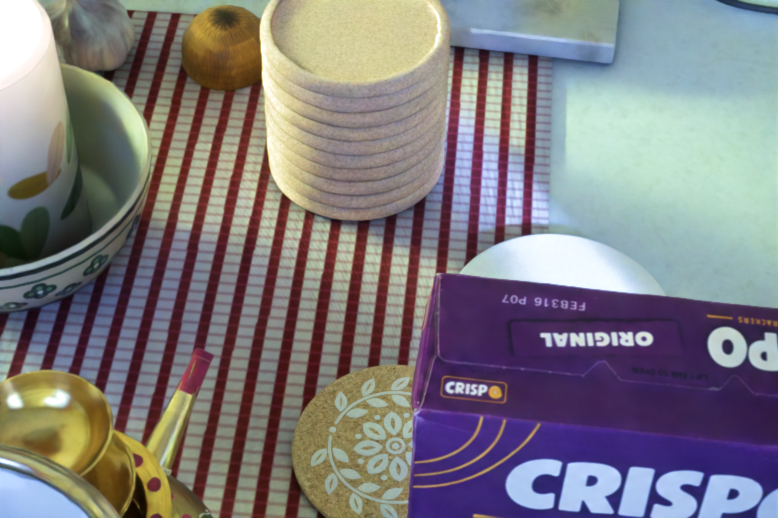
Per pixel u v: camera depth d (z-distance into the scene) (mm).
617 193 838
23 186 712
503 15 912
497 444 479
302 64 755
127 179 792
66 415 538
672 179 845
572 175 847
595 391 480
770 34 931
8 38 703
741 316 502
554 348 490
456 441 480
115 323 770
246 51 876
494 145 859
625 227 820
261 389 742
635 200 834
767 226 822
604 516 503
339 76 750
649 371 485
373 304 779
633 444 473
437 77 769
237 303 779
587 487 492
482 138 863
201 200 828
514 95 888
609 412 474
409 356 756
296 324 770
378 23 778
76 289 752
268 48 761
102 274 792
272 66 767
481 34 904
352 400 731
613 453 477
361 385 737
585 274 787
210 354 627
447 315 499
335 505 691
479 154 854
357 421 723
